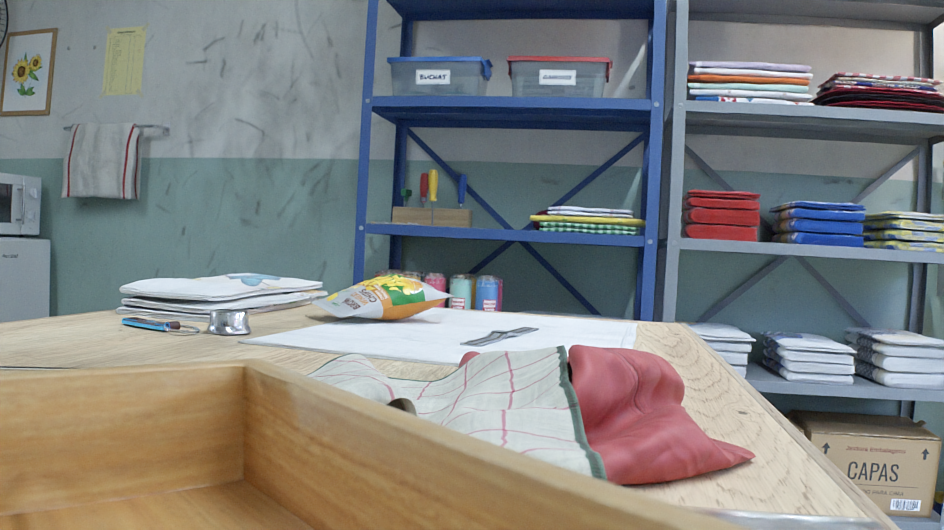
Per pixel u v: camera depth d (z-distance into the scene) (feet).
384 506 0.571
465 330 2.583
